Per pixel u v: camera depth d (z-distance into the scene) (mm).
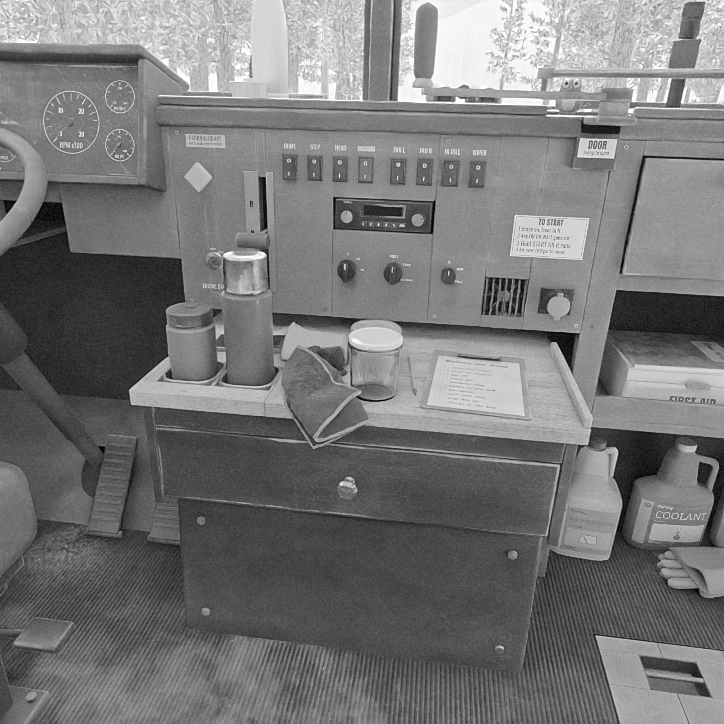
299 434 949
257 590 1146
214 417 958
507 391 964
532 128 992
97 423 1622
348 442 942
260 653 1148
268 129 1061
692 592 1327
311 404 892
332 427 892
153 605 1252
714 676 1126
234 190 1112
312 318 1294
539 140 1008
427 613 1110
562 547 1417
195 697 1058
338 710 1042
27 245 1509
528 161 1023
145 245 1179
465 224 1079
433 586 1090
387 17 1321
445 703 1060
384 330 944
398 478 956
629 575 1372
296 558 1112
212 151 1090
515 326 1140
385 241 1110
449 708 1051
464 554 1061
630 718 1042
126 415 1628
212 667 1116
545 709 1054
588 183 1024
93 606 1245
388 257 1121
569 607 1277
